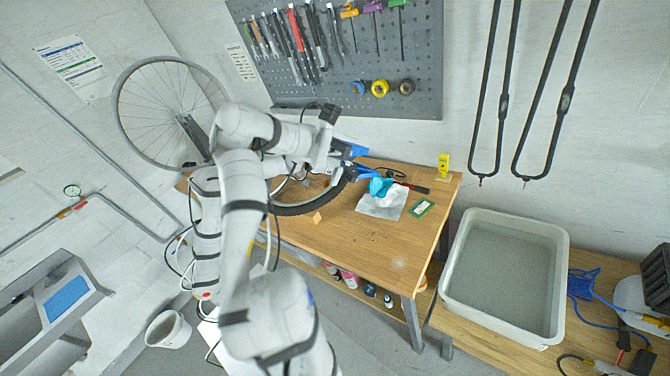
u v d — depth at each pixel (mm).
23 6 1153
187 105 1777
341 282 1584
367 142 1296
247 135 429
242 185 370
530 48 700
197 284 840
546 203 997
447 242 1389
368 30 879
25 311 1296
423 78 892
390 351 1434
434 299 1568
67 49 1280
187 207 1922
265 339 286
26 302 1293
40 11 1193
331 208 1145
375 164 1289
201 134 1476
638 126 693
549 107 771
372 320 1579
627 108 680
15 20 1143
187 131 1511
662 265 709
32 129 1243
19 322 1288
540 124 816
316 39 985
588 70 668
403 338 1463
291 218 1170
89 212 1475
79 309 1141
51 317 1132
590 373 775
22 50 1175
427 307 1344
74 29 1287
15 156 1219
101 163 1474
